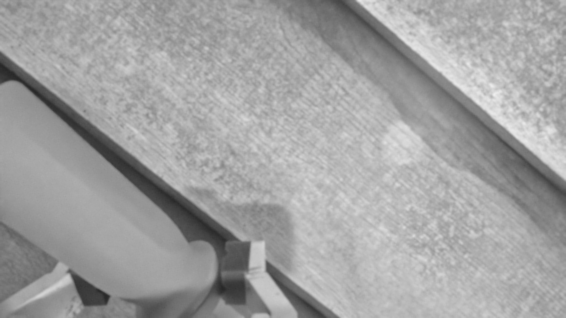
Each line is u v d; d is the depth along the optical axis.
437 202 0.228
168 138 0.223
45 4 0.214
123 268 0.111
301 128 0.223
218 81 0.219
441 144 0.224
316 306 0.235
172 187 0.226
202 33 0.216
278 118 0.222
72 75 0.218
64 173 0.100
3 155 0.091
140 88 0.220
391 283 0.234
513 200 0.228
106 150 0.223
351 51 0.218
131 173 0.225
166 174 0.225
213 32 0.216
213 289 0.129
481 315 0.236
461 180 0.227
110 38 0.216
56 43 0.216
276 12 0.215
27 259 0.231
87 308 0.234
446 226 0.230
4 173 0.092
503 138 0.224
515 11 0.216
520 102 0.222
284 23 0.216
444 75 0.220
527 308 0.236
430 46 0.218
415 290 0.234
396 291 0.234
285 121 0.222
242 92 0.220
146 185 0.226
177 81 0.219
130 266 0.112
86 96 0.220
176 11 0.215
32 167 0.095
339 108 0.221
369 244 0.231
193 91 0.220
